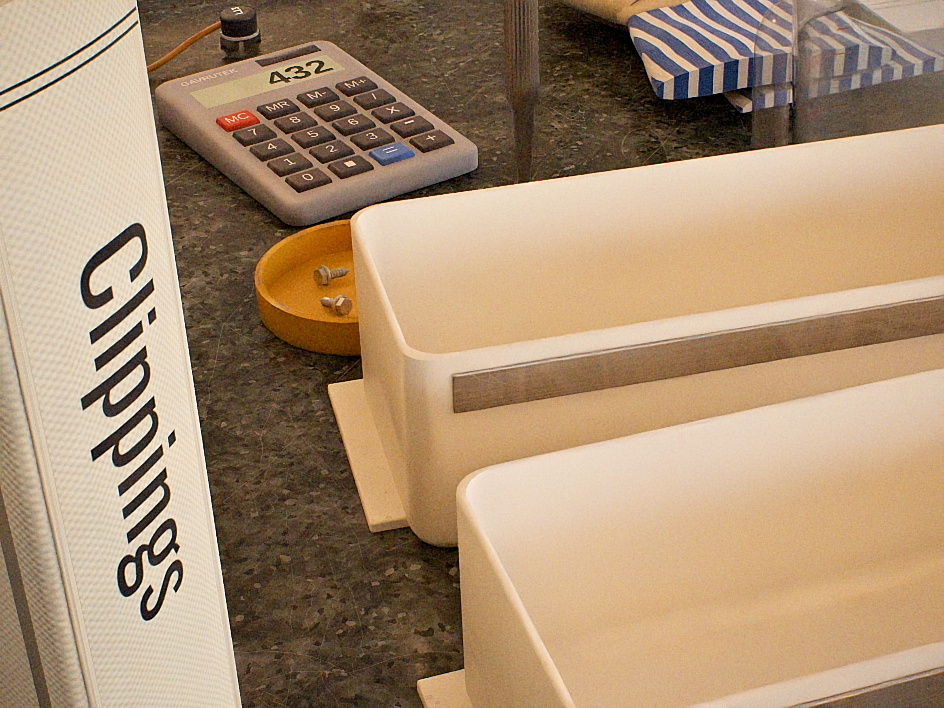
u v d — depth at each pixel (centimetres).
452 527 53.5
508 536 46.6
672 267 62.6
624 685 48.5
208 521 35.3
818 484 49.3
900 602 51.0
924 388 48.6
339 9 95.1
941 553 52.3
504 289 61.4
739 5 84.8
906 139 62.1
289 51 84.9
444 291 60.8
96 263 29.3
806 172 61.8
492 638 43.4
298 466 58.5
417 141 76.6
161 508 32.9
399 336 51.1
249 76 82.7
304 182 73.5
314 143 76.8
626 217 61.0
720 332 51.8
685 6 85.0
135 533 32.2
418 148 76.4
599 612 49.2
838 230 63.5
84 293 29.2
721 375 52.9
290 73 82.9
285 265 69.2
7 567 31.0
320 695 49.0
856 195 62.8
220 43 89.9
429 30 92.0
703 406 53.4
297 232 73.0
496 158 78.4
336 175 74.5
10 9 26.0
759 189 61.7
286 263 69.3
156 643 33.9
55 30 27.0
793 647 49.5
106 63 28.5
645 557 48.7
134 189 30.0
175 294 32.4
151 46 91.5
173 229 73.6
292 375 63.4
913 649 38.8
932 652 38.9
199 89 81.6
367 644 50.8
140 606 33.0
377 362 56.1
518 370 50.7
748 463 48.0
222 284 69.4
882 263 64.8
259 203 75.4
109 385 30.4
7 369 28.3
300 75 82.7
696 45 80.4
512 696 42.5
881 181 62.8
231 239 72.6
